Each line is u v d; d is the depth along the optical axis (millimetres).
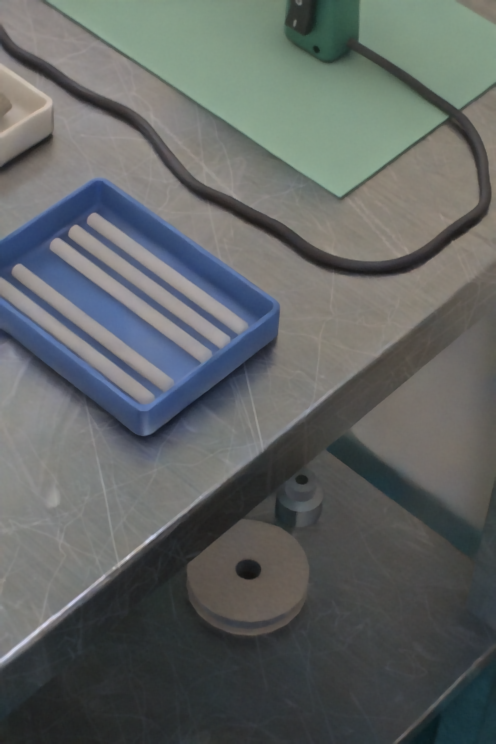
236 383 863
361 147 966
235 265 911
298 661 1416
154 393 853
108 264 902
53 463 828
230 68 1000
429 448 1519
